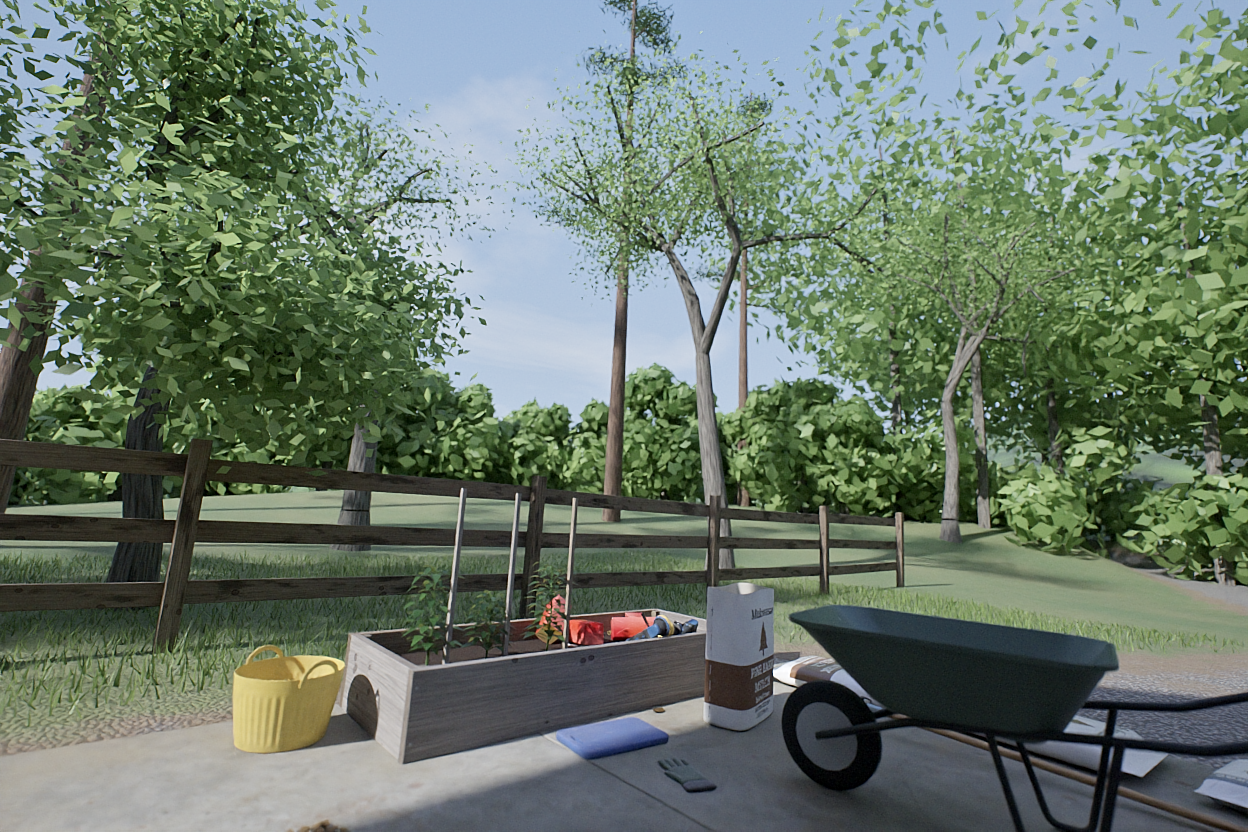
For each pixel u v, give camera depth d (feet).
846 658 5.853
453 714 6.851
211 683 8.850
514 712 7.379
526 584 15.991
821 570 26.479
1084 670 4.643
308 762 6.346
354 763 6.386
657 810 5.731
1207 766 7.758
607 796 5.960
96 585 10.450
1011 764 7.436
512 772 6.387
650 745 7.326
